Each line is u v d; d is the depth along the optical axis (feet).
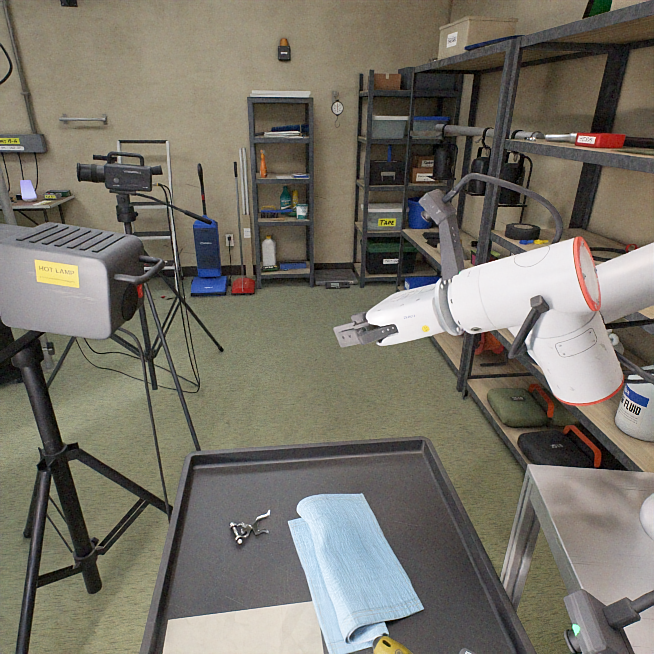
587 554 2.533
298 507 2.705
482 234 7.794
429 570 2.398
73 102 12.775
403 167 13.175
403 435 7.848
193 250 14.829
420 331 1.867
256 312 12.524
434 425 8.106
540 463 6.398
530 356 1.996
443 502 2.815
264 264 14.520
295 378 9.475
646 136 6.408
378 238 14.690
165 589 2.243
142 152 13.488
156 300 13.232
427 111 13.919
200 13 12.273
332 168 14.281
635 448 4.842
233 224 14.636
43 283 3.311
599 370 1.686
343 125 13.811
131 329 11.488
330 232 15.099
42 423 4.142
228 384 9.244
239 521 2.670
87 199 13.841
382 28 12.894
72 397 8.776
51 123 12.922
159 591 2.175
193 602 2.230
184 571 2.379
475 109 11.530
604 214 7.273
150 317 12.157
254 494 2.858
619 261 1.984
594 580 2.392
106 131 13.159
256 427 8.005
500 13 10.213
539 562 5.662
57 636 4.815
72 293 3.336
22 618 4.000
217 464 3.083
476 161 9.050
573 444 6.693
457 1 12.438
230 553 2.478
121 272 3.476
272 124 13.578
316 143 13.931
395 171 13.185
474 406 8.640
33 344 3.887
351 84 13.383
